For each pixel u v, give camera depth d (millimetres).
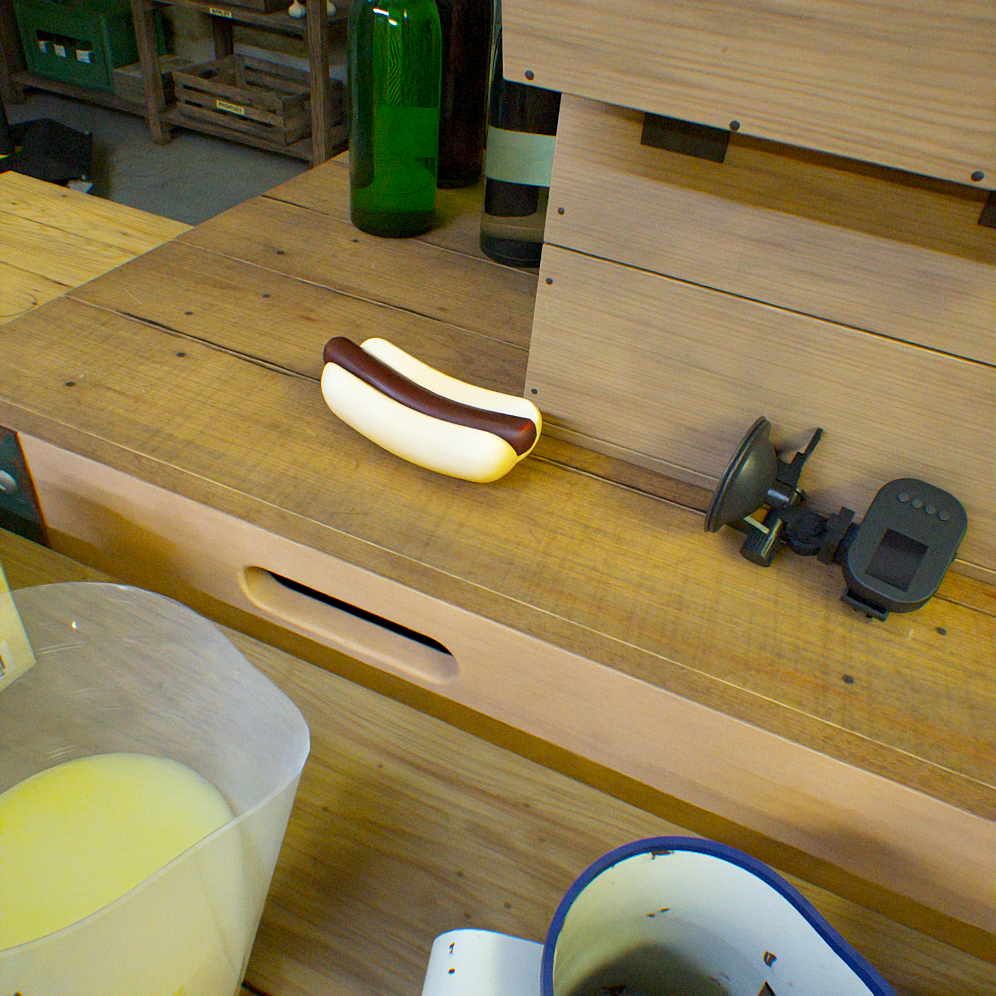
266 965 367
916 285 426
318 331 642
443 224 809
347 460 531
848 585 462
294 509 493
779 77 325
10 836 320
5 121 2682
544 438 567
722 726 444
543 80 366
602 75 354
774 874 286
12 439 558
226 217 776
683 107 349
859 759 419
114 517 567
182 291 669
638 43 338
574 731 496
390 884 398
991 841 413
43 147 2675
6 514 615
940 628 469
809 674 435
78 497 571
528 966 274
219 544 536
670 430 528
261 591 560
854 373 463
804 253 439
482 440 482
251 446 532
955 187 396
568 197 474
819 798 445
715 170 435
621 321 502
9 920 298
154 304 650
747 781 460
